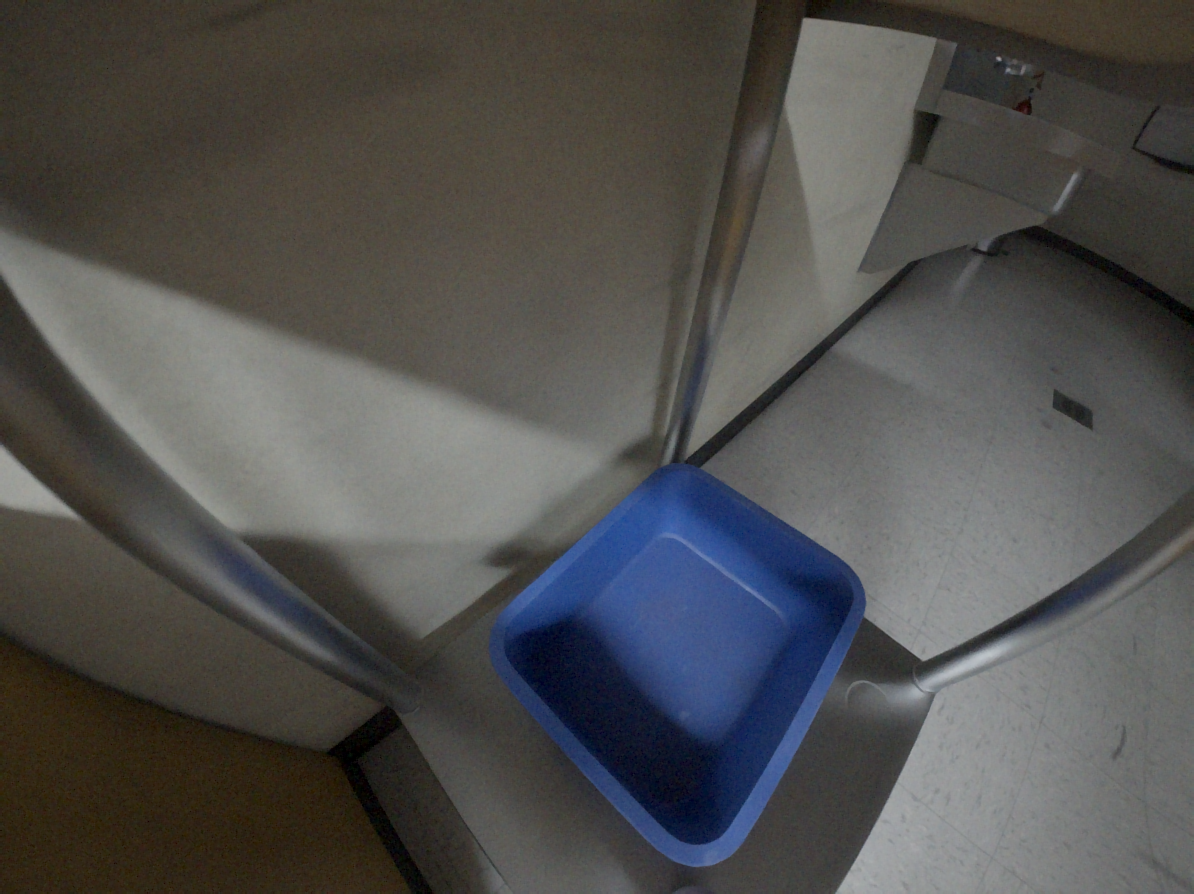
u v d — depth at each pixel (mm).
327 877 343
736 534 574
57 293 152
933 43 685
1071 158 619
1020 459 1120
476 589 608
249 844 284
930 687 486
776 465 1100
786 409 1257
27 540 184
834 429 1199
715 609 581
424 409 356
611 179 355
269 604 245
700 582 610
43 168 123
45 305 150
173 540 180
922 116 869
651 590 601
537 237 337
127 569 240
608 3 257
